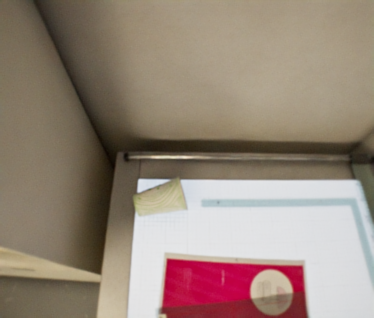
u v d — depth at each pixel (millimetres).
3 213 318
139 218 587
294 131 704
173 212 596
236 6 394
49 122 441
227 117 655
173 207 547
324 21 409
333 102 591
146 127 697
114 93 579
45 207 430
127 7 397
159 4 393
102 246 755
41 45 400
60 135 486
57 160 476
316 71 509
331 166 657
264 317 486
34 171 396
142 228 576
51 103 446
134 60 496
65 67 507
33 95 386
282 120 661
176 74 530
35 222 396
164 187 552
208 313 490
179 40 455
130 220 584
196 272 531
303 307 494
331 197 615
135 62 501
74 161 557
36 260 462
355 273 526
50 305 1253
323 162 663
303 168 653
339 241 561
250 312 491
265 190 624
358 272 527
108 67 511
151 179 635
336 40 440
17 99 345
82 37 445
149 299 504
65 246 505
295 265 536
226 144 769
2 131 316
